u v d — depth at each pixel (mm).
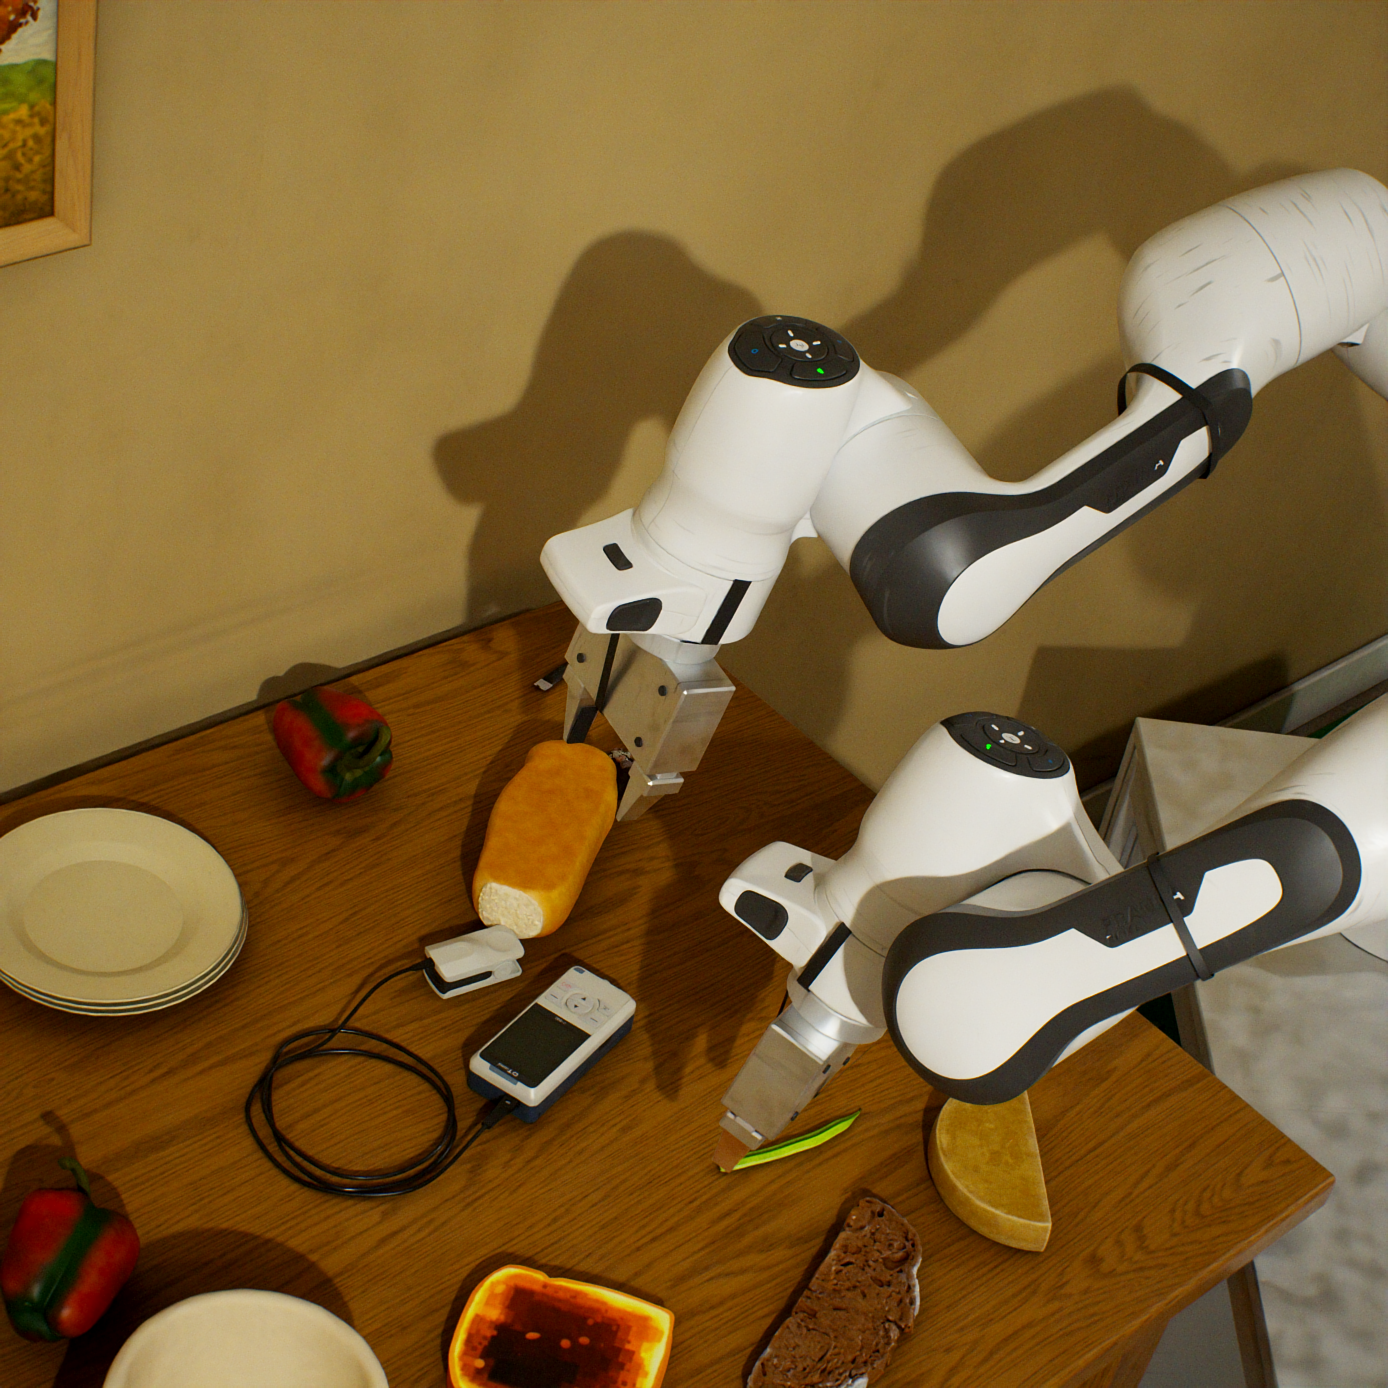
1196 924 1091
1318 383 2782
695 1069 1591
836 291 2073
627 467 2020
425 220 1708
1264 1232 1546
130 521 1681
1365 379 1474
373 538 1862
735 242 1948
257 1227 1427
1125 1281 1494
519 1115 1527
